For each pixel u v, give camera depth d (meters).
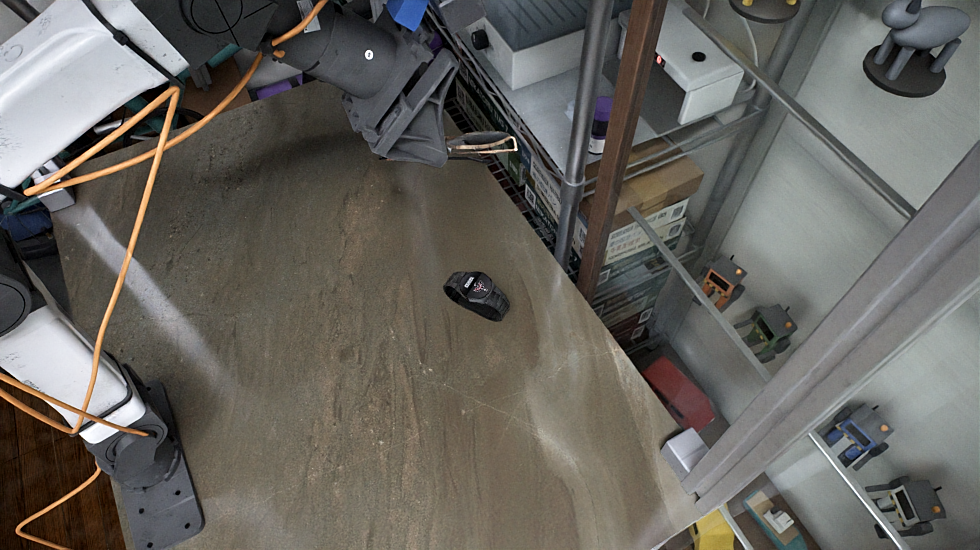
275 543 0.701
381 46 0.501
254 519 0.715
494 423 0.770
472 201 0.954
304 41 0.463
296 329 0.843
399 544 0.699
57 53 0.375
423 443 0.758
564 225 0.960
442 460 0.747
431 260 0.899
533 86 1.123
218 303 0.867
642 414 0.773
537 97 1.150
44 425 1.548
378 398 0.790
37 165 0.408
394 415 0.778
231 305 0.865
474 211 0.944
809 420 0.468
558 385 0.795
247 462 0.750
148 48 0.393
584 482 0.731
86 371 0.553
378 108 0.518
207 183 0.982
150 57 0.398
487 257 0.900
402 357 0.819
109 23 0.373
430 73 0.514
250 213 0.949
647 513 0.712
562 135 1.121
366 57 0.493
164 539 0.696
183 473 0.734
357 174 0.987
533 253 0.902
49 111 0.391
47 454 1.510
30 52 0.376
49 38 0.377
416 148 0.574
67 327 0.518
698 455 0.709
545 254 0.901
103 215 0.952
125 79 0.404
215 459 0.752
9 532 1.417
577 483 0.731
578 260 1.204
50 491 1.463
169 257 0.909
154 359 0.824
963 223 0.311
